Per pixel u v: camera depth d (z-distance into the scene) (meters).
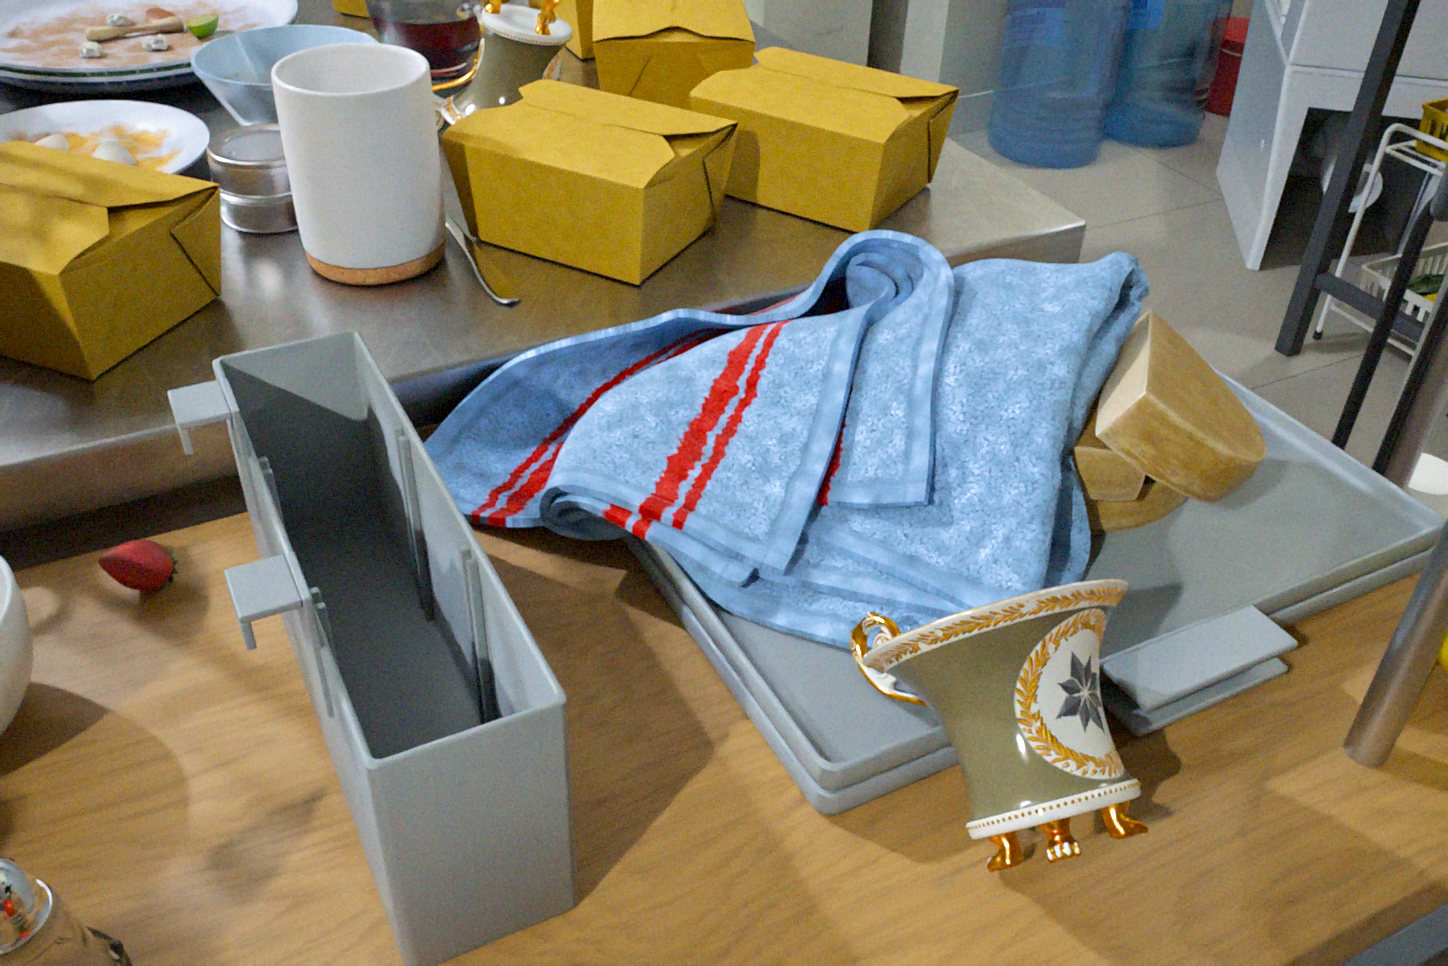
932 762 0.475
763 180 0.781
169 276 0.640
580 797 0.470
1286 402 2.126
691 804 0.469
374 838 0.386
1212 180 2.868
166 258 0.634
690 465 0.556
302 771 0.476
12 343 0.617
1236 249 2.588
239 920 0.425
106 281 0.596
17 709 0.468
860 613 0.518
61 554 0.618
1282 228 2.675
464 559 0.434
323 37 0.880
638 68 0.861
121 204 0.613
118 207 0.624
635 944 0.422
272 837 0.452
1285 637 0.510
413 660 0.519
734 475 0.557
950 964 0.420
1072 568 0.540
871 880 0.445
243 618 0.369
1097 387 0.551
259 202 0.729
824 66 0.806
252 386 0.532
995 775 0.419
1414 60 2.232
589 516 0.543
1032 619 0.411
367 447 0.575
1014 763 0.415
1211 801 0.478
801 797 0.473
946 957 0.422
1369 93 1.975
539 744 0.378
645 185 0.661
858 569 0.533
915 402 0.555
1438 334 0.745
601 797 0.471
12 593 0.461
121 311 0.617
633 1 0.905
